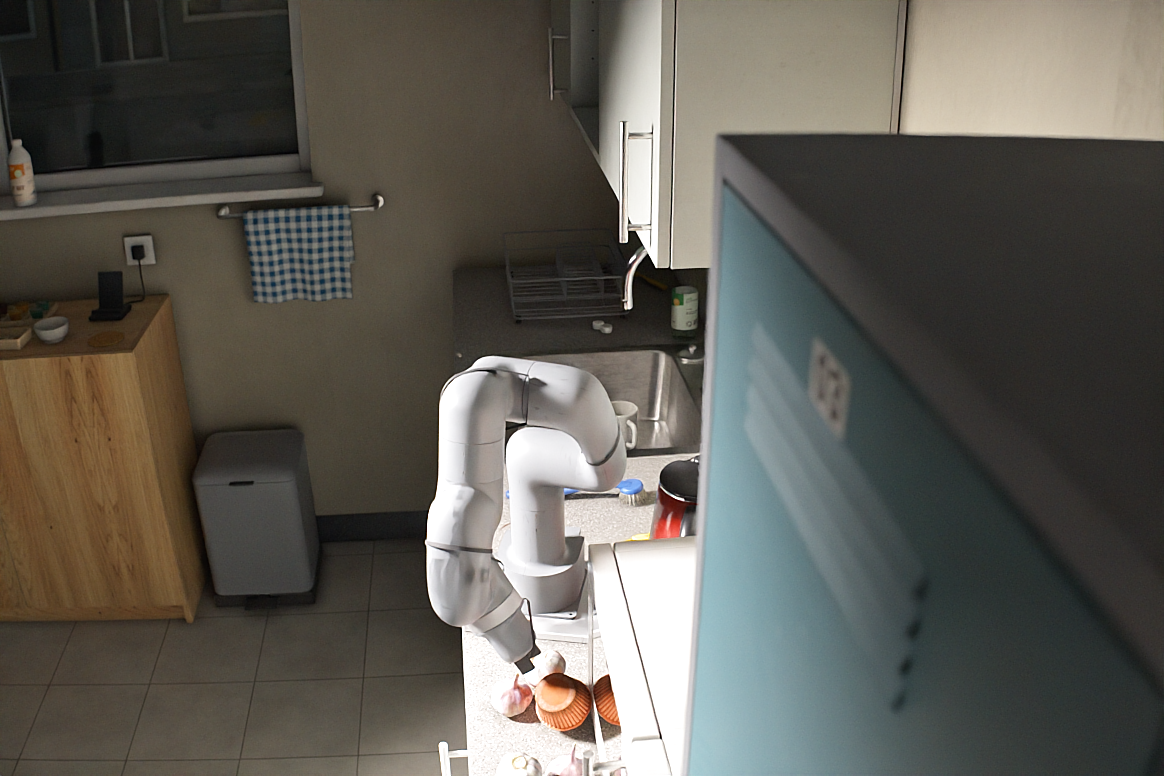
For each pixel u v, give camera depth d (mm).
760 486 517
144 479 2757
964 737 295
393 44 2784
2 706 2610
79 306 2902
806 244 427
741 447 551
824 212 431
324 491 3326
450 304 3117
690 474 1557
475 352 2513
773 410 476
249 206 2919
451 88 2854
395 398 3221
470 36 2801
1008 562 268
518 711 1396
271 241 2860
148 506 2793
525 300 2818
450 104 2873
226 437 3074
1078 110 960
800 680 461
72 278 2933
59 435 2672
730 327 561
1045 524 249
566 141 2956
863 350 370
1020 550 262
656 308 2765
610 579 1249
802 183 473
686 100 1353
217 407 3161
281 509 2949
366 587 3180
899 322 336
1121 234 414
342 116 2848
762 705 527
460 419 1255
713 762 650
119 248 2916
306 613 3055
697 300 2530
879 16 1333
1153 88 835
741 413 548
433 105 2868
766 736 521
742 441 548
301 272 2916
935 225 417
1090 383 283
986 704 281
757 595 531
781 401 471
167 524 2827
